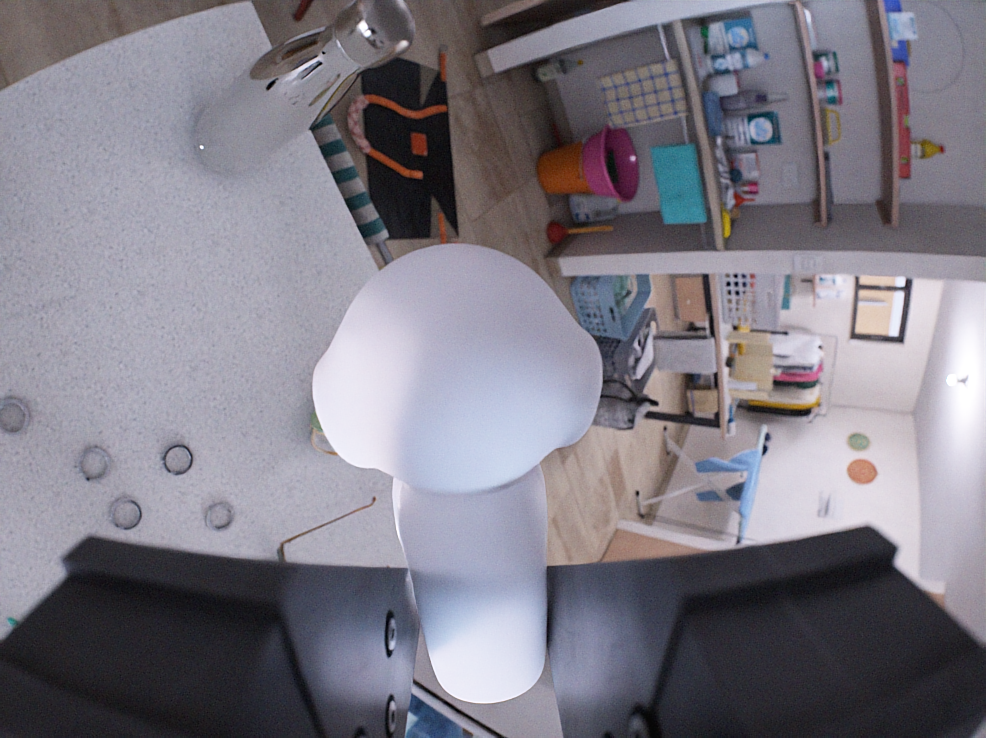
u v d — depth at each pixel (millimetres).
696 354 2065
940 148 1193
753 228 1747
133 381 334
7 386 248
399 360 76
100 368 310
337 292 496
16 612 238
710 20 1508
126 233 317
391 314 79
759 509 3506
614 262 2013
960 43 927
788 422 4075
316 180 459
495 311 78
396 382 76
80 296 292
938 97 1125
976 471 1760
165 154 332
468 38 1670
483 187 1826
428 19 1492
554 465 2457
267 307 432
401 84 1434
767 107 1615
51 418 278
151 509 348
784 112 1585
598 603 57
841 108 1424
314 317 476
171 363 360
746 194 1922
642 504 3648
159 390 353
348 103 1290
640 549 3085
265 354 434
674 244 1872
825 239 1485
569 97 2100
